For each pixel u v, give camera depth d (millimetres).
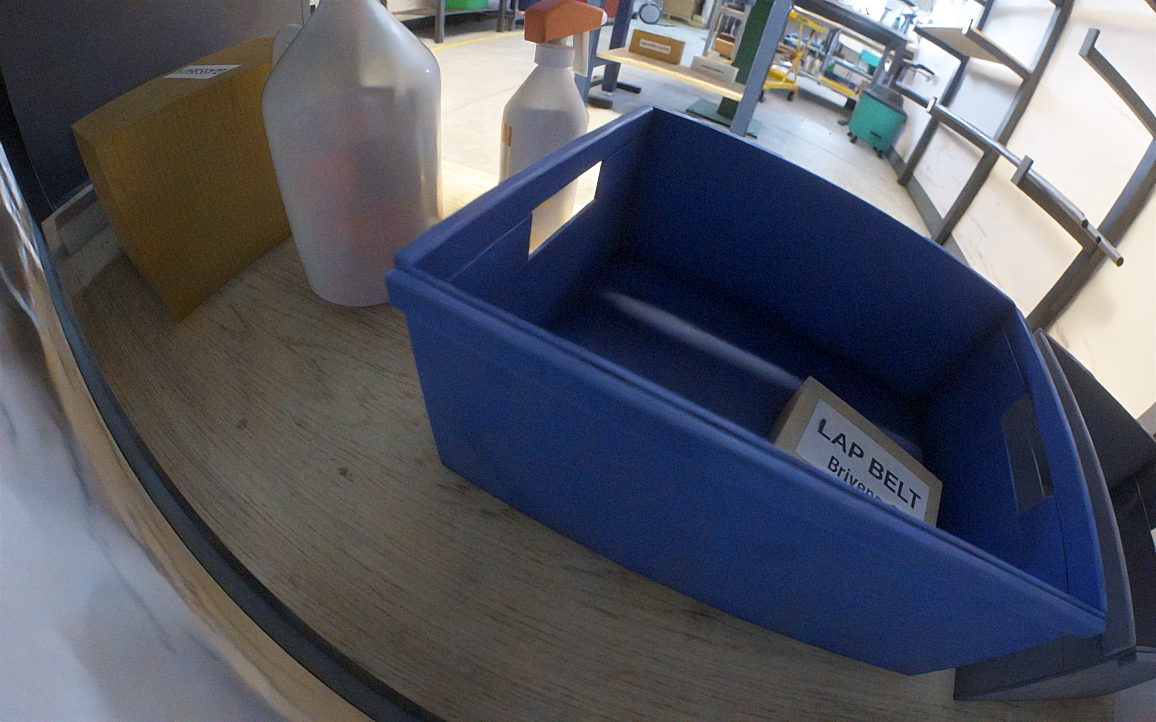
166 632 126
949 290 305
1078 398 267
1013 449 262
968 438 287
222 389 272
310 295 352
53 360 240
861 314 370
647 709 199
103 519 154
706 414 131
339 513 241
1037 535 166
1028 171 522
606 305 400
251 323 319
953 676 210
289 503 235
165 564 201
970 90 1235
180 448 231
